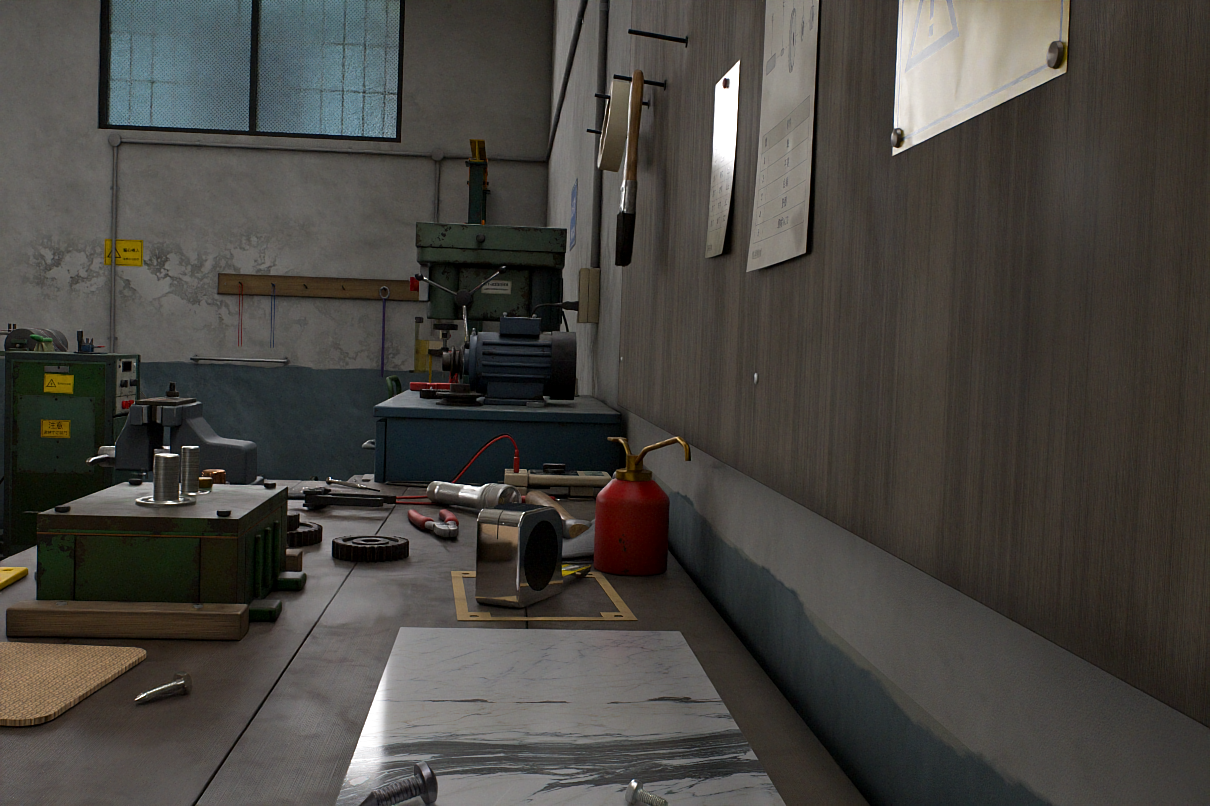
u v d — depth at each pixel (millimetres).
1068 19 373
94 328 6335
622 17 2293
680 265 1201
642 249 1544
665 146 1346
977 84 445
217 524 908
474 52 6435
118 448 1664
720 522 1113
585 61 3434
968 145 453
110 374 5024
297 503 1622
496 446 1937
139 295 6347
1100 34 353
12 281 6287
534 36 6458
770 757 671
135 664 806
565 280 4200
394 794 565
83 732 670
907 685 594
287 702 740
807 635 789
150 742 658
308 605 1009
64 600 897
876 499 552
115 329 6345
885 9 560
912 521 502
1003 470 413
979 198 441
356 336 6456
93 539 900
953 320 463
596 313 2635
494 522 1024
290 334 6426
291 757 643
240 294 6392
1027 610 390
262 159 6367
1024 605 393
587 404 2212
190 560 908
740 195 900
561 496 1799
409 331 6479
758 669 857
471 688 772
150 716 702
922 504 491
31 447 5010
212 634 880
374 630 931
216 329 6391
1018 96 410
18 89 6240
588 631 939
